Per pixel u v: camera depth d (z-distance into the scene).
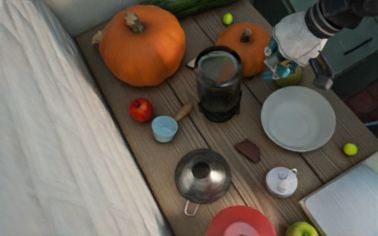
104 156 0.471
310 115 0.734
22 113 0.250
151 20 0.748
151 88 0.837
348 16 0.419
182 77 0.840
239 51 0.736
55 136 0.295
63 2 0.842
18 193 0.178
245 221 0.520
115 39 0.723
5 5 0.384
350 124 0.730
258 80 0.808
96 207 0.297
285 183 0.629
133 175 0.637
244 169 0.715
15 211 0.165
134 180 0.602
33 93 0.301
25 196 0.184
